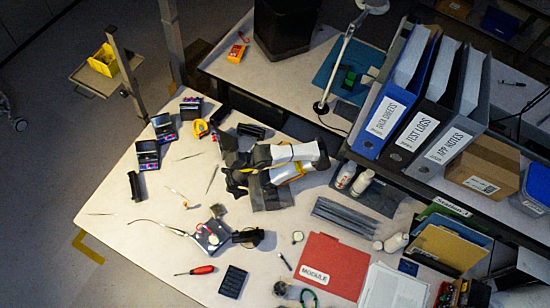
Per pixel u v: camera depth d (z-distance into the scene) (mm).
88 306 1981
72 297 1994
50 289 1998
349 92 1920
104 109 2668
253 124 1760
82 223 1435
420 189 1068
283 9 1657
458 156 979
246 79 1896
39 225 2180
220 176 1609
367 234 1538
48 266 2062
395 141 922
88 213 1459
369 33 3385
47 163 2400
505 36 3275
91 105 2675
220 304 1343
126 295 2042
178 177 1586
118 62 1313
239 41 2032
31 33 2821
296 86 1905
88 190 2338
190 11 3296
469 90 800
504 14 3310
